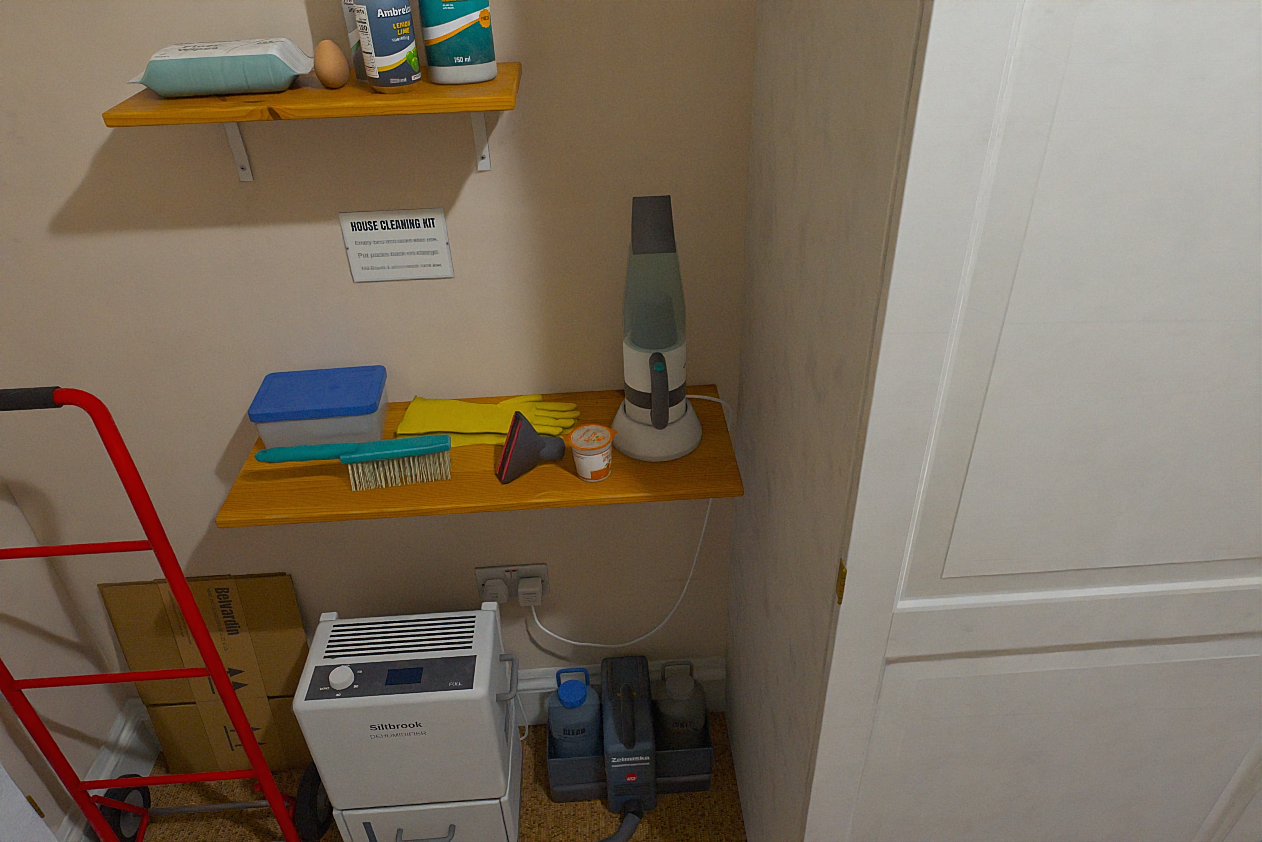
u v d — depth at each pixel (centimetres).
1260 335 76.9
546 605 180.2
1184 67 63.0
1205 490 87.2
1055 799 118.2
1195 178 68.0
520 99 122.2
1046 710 106.5
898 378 76.8
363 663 148.1
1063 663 101.8
